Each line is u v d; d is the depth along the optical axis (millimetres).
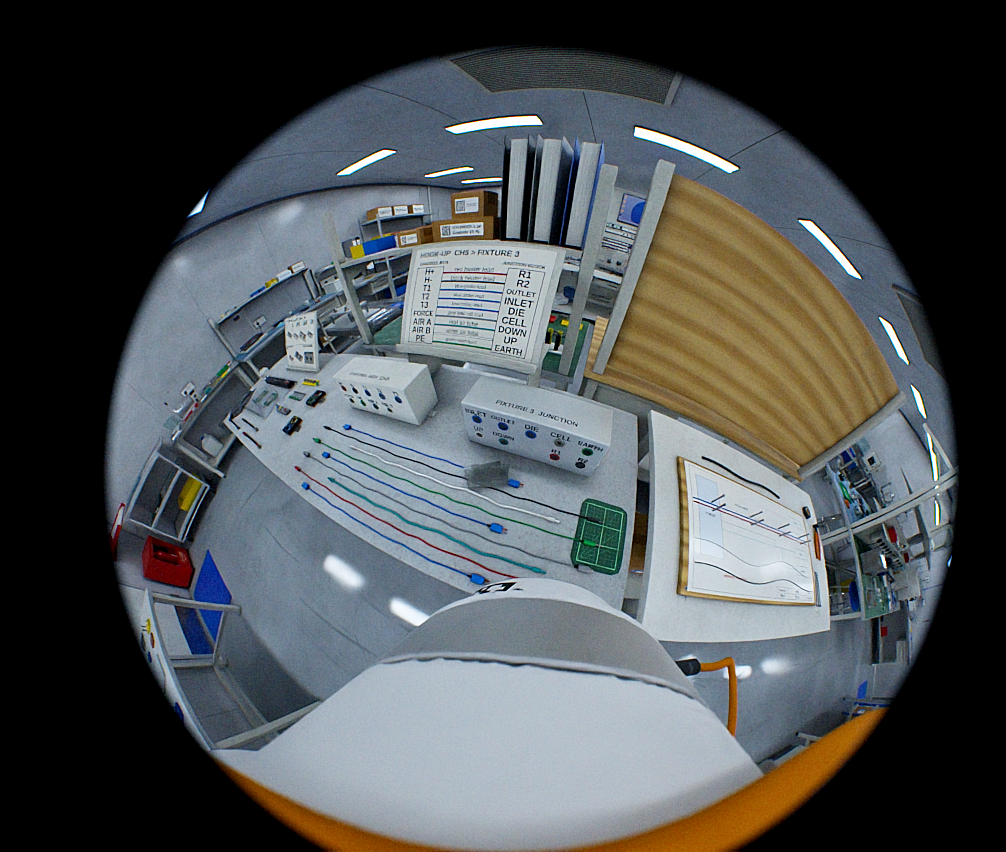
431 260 396
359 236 1717
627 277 426
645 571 432
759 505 511
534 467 574
